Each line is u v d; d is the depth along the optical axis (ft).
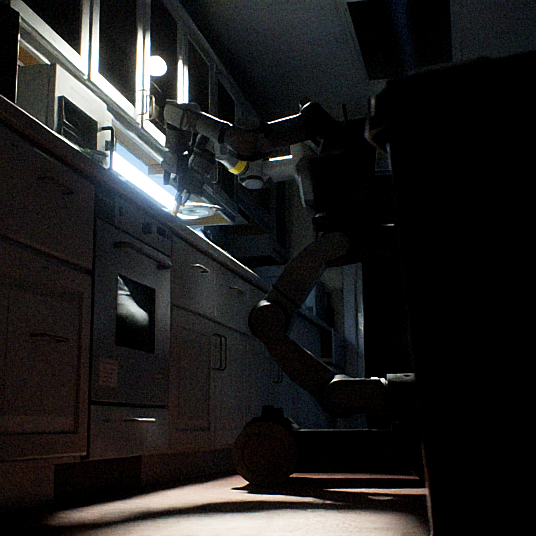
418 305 2.133
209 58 14.840
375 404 9.364
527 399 1.994
